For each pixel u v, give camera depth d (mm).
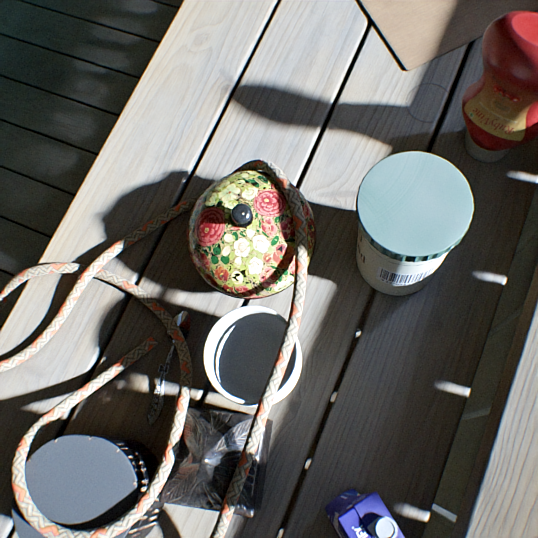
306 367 585
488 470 435
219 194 553
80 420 596
